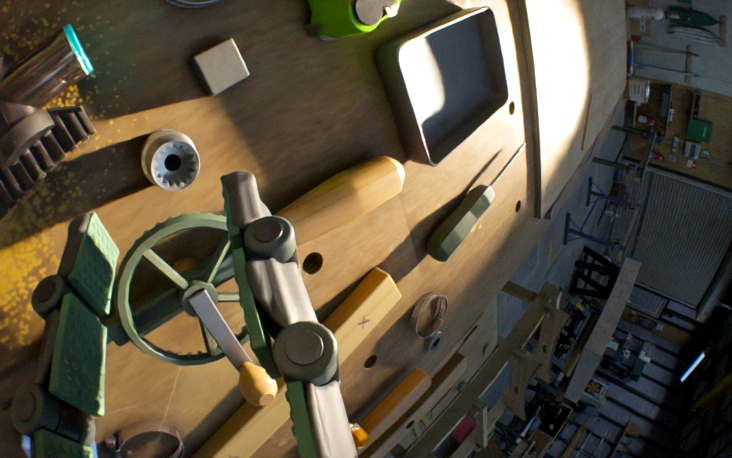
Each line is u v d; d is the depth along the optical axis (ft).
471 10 0.844
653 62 13.048
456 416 4.970
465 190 1.226
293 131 0.705
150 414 0.646
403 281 1.146
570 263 14.255
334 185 0.731
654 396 19.262
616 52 2.258
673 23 10.757
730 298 15.309
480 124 1.014
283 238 0.321
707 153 13.029
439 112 0.977
